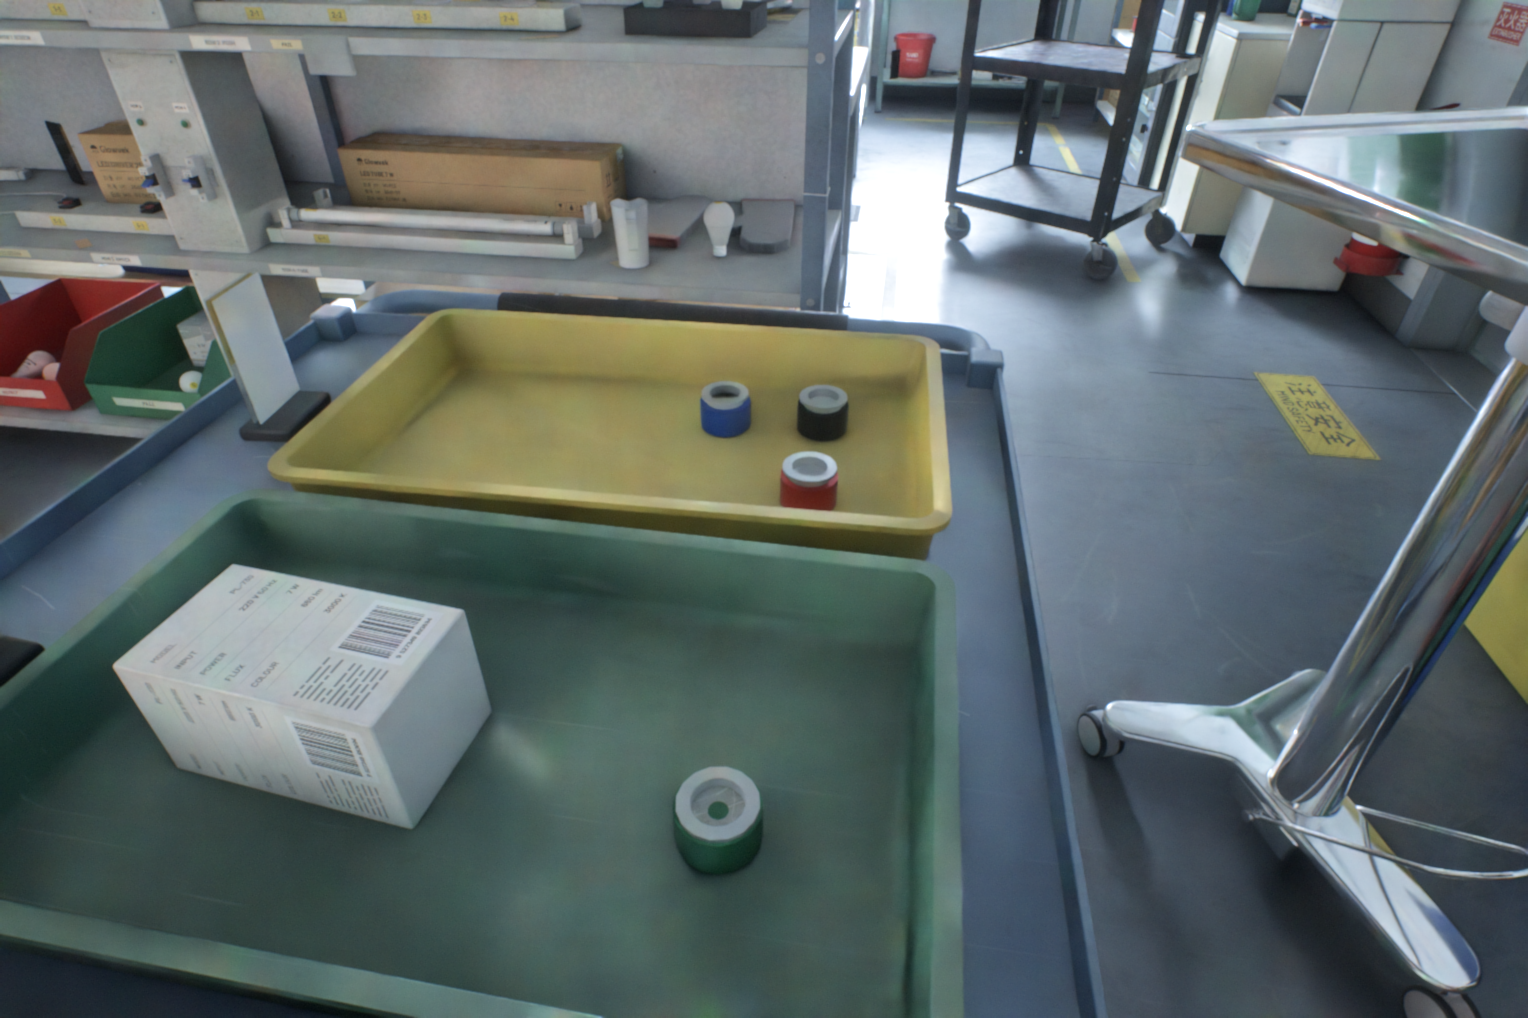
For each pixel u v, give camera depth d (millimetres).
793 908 304
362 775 314
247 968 248
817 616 414
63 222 1834
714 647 409
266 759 327
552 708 379
